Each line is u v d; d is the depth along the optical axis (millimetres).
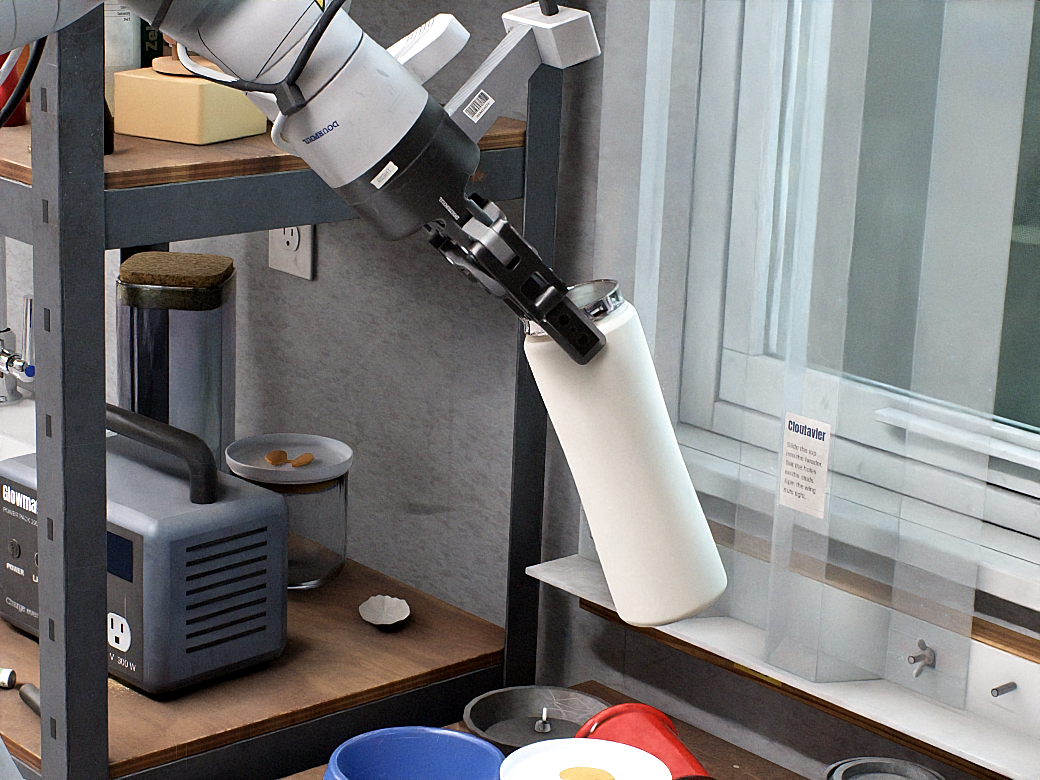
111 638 1797
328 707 1810
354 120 1214
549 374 1299
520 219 1959
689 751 1647
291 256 2210
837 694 1642
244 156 1640
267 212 1658
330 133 1217
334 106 1211
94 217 1557
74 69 1521
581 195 1897
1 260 2538
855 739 1758
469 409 2049
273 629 1845
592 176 1884
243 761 1763
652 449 1310
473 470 2058
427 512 2117
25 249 2603
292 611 1990
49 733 1658
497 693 1876
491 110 1260
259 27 1192
